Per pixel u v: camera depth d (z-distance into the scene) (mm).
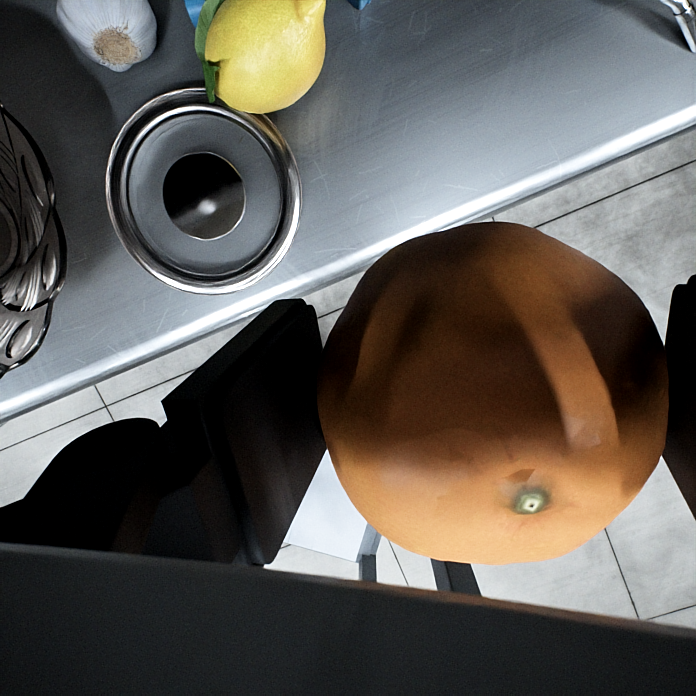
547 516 68
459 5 294
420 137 309
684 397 71
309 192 318
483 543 70
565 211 1225
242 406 64
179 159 305
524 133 307
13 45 306
